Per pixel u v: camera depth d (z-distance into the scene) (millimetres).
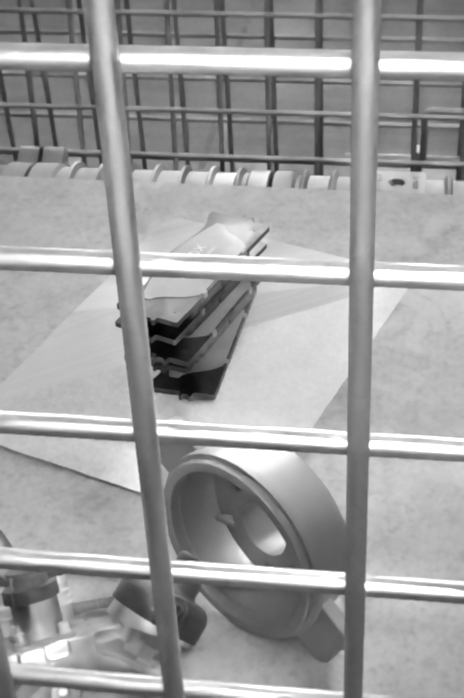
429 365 1048
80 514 933
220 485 862
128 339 300
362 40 248
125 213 280
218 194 1267
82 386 1039
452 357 1055
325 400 1018
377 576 350
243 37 1405
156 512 333
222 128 1408
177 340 980
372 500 932
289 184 1296
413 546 896
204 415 1008
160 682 386
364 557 333
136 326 297
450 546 894
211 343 1019
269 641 836
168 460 840
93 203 1263
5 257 298
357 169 265
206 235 1056
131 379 307
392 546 896
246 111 1387
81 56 265
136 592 727
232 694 383
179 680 373
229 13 1333
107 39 256
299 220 1224
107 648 718
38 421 329
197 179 1317
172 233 1207
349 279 283
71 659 710
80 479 961
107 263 295
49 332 1103
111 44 257
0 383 1053
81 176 1331
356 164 265
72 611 760
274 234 1207
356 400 301
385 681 808
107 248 1200
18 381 1045
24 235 1223
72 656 710
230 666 822
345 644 354
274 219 1227
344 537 788
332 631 792
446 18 1304
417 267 287
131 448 982
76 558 359
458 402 1012
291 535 763
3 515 935
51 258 297
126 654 721
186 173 1326
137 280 290
